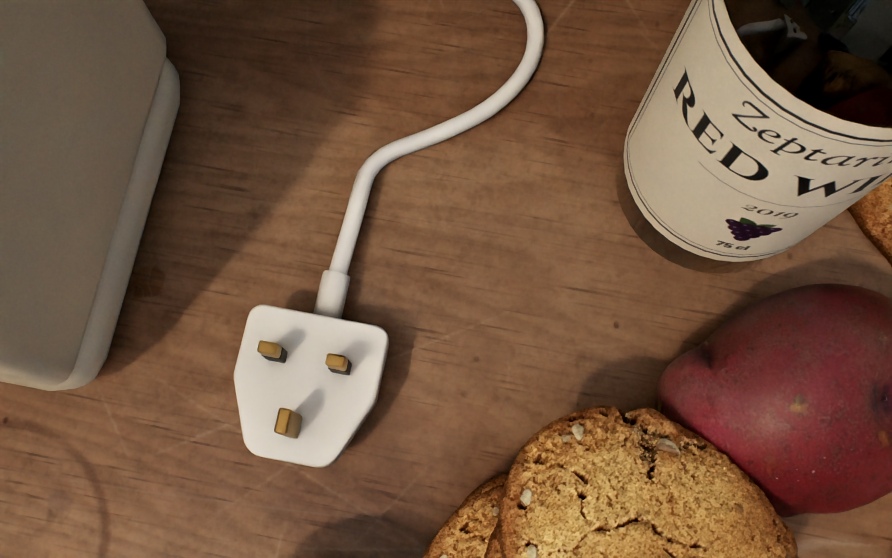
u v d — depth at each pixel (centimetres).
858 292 27.0
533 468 24.2
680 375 27.3
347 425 29.4
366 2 35.8
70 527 31.1
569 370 32.2
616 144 34.3
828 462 25.4
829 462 25.4
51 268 25.5
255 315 30.3
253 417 29.4
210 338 32.6
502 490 24.4
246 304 32.9
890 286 32.9
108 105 27.1
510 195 33.8
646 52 35.2
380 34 35.5
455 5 35.8
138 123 29.5
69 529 31.1
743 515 24.3
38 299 25.1
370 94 34.9
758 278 33.0
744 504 24.6
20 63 22.0
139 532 31.0
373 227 33.6
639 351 32.4
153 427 31.9
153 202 33.9
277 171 34.2
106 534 31.0
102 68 26.3
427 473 31.4
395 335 32.6
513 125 34.5
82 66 25.1
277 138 34.5
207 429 31.8
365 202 32.6
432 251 33.3
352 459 31.5
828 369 25.3
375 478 31.4
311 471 31.5
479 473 31.4
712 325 32.6
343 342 30.0
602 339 32.5
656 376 32.2
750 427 25.8
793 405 25.4
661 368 32.2
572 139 34.4
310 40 35.5
